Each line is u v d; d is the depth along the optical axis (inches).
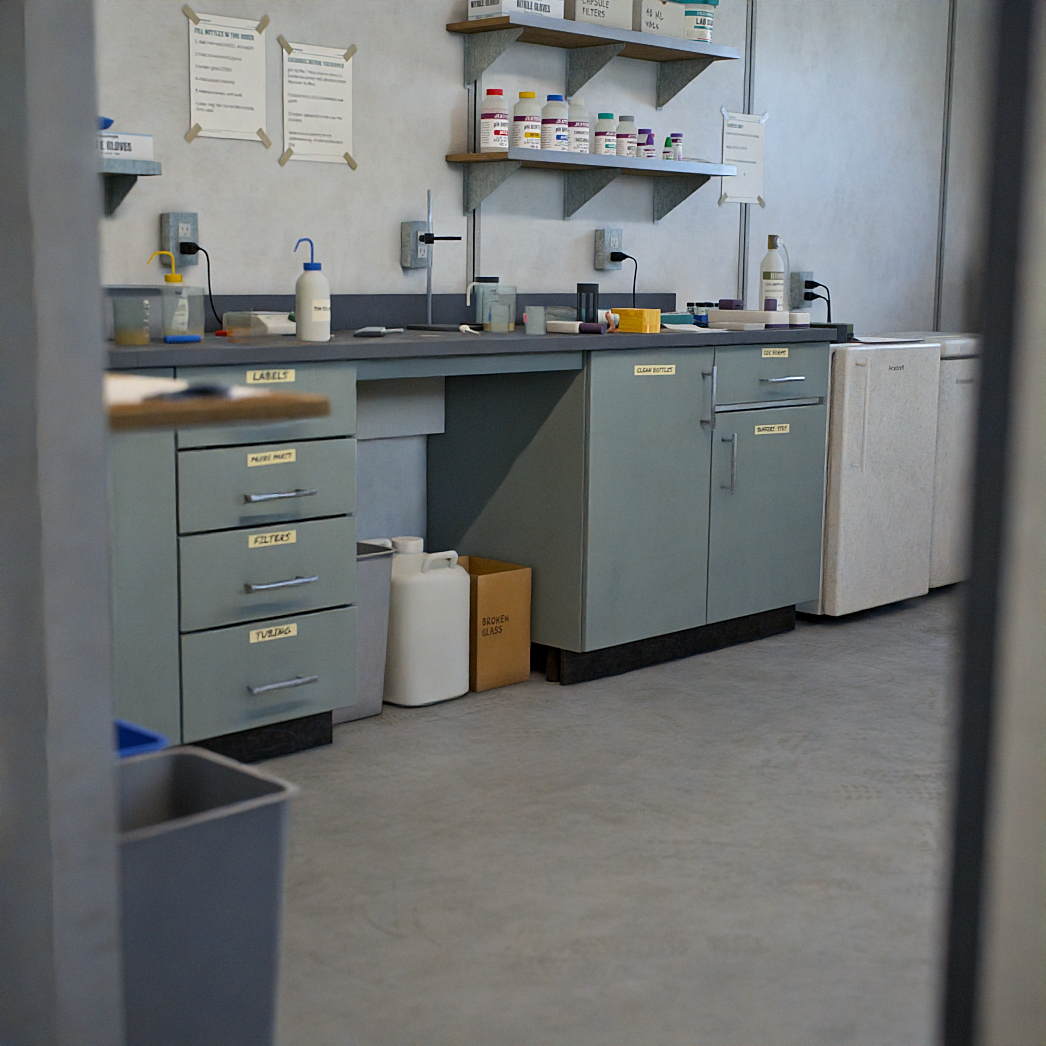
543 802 131.60
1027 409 33.03
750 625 189.61
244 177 157.98
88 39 60.81
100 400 62.92
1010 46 32.56
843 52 224.20
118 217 148.90
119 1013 66.81
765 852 120.99
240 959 75.46
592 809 130.06
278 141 160.28
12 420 57.81
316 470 138.24
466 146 177.66
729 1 205.93
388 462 175.06
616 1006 95.49
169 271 153.32
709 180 207.25
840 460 192.98
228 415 69.54
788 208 219.55
